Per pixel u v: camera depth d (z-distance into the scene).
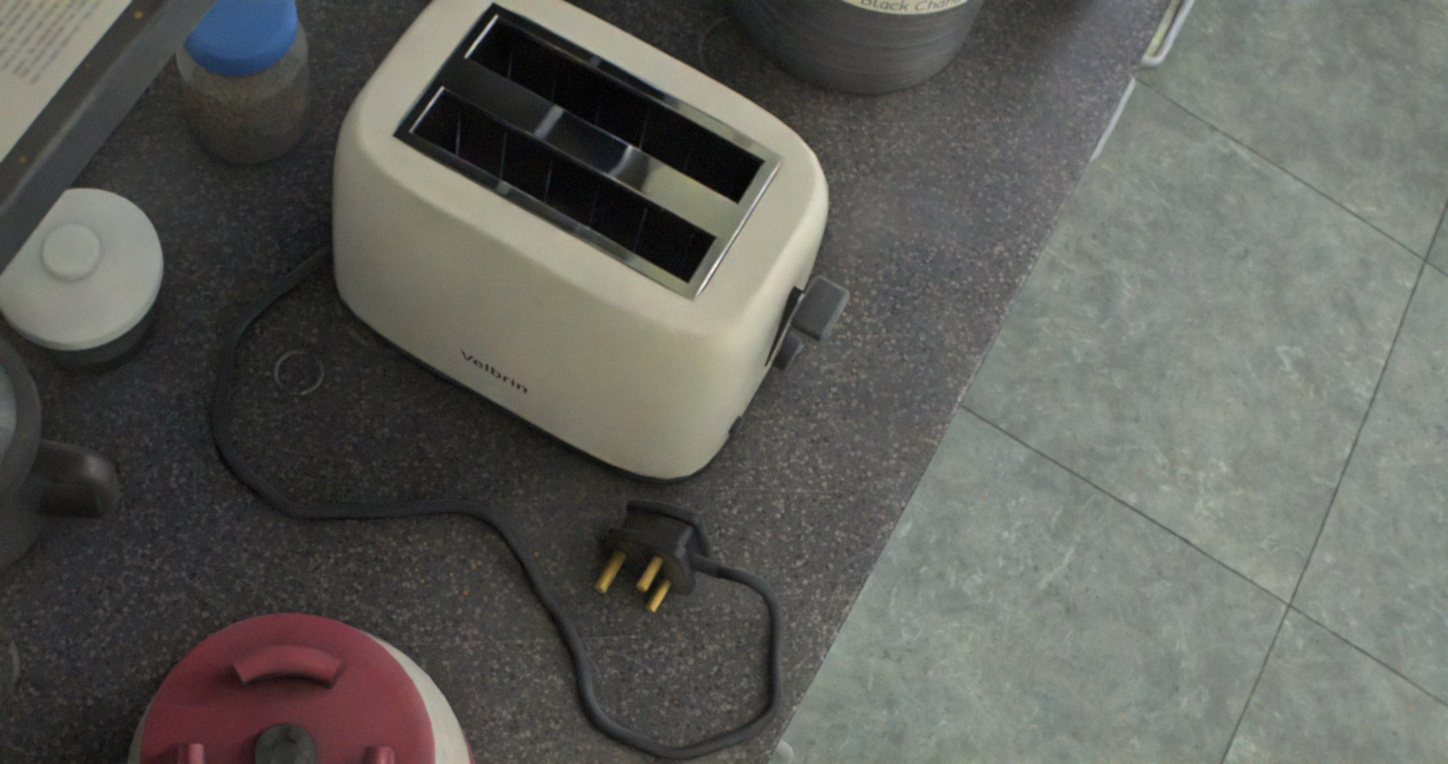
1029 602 1.971
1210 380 2.072
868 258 1.126
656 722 1.034
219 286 1.067
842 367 1.105
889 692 1.924
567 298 0.898
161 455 1.036
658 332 0.893
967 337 1.121
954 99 1.166
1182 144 2.154
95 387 1.042
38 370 1.040
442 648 1.029
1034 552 1.986
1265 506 2.040
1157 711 1.959
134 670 1.003
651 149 0.963
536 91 0.968
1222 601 2.002
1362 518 2.054
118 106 0.587
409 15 1.131
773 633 1.042
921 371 1.111
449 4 0.919
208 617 1.016
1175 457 2.040
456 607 1.036
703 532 1.024
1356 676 2.002
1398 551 2.050
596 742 1.027
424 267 0.942
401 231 0.921
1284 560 2.026
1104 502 2.013
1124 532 2.007
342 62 1.116
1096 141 1.173
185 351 1.054
